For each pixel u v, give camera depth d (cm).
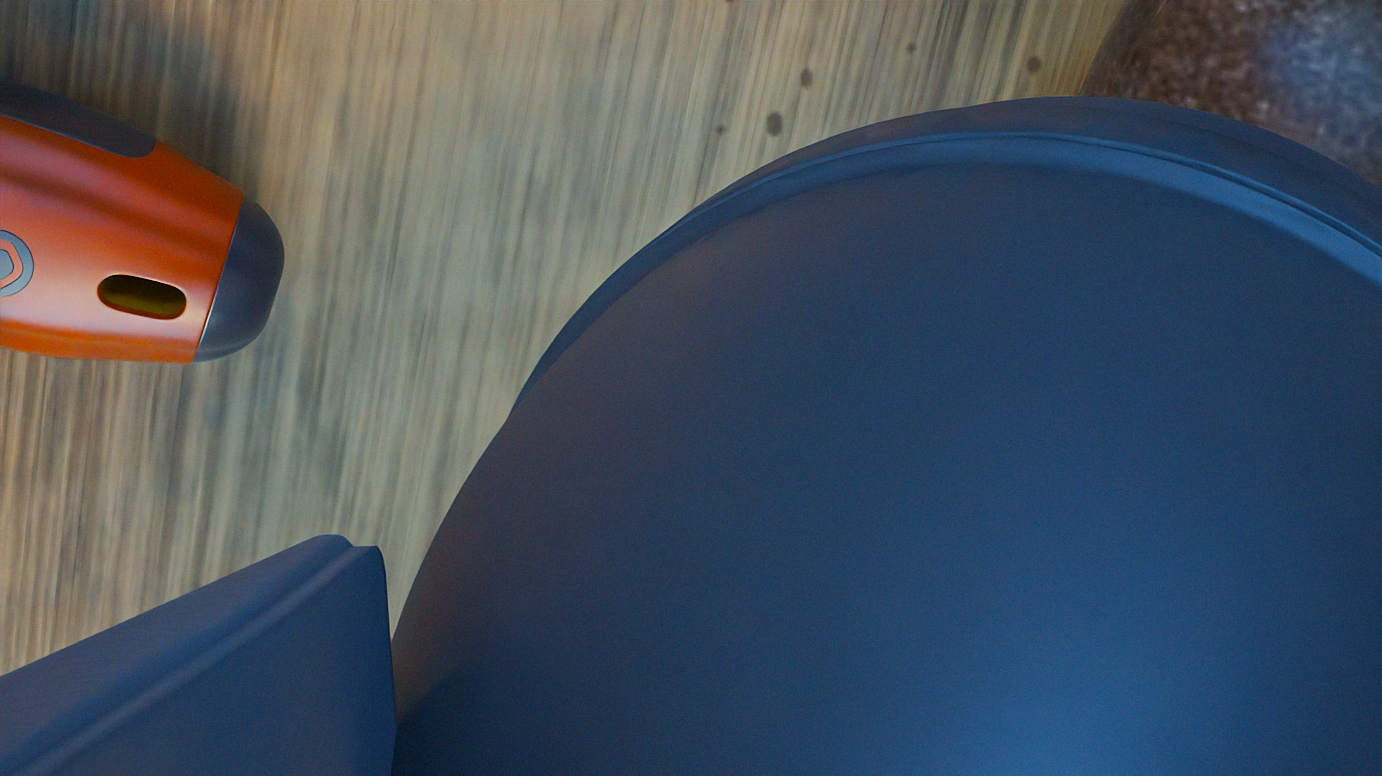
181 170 23.7
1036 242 9.0
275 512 27.1
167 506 26.9
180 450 26.7
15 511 26.8
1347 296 9.3
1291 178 10.0
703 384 8.6
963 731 7.3
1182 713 7.4
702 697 7.5
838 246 9.2
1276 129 20.3
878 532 7.7
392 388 26.6
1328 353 8.8
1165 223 9.3
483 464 9.7
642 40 25.2
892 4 25.3
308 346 26.3
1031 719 7.3
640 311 9.6
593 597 8.1
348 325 26.2
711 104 25.5
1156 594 7.6
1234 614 7.6
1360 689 7.7
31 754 5.9
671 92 25.4
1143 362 8.3
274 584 7.8
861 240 9.2
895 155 10.1
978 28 25.5
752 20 25.2
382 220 25.7
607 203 25.9
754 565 7.8
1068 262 8.9
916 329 8.5
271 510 27.1
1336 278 9.4
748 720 7.4
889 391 8.2
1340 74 20.0
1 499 26.7
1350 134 19.9
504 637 8.3
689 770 7.4
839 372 8.4
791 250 9.4
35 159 22.9
